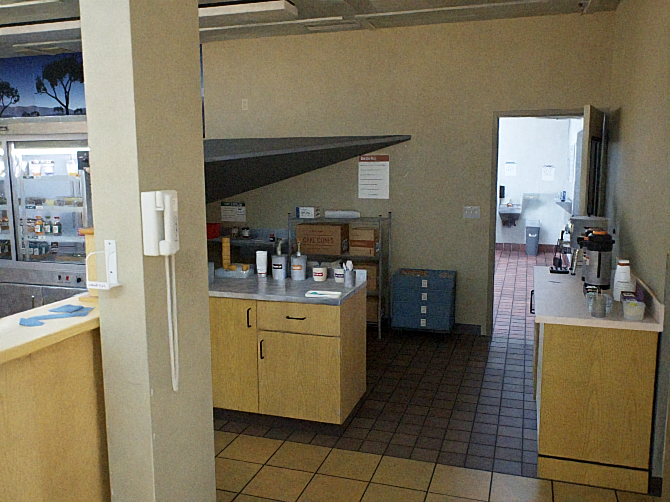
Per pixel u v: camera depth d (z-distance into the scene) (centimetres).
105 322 214.8
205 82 644.8
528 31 537.6
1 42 585.2
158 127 211.9
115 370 216.3
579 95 531.7
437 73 567.5
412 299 561.4
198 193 239.4
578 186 894.8
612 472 308.9
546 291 367.2
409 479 319.7
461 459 340.9
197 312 242.2
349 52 591.2
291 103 617.4
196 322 241.8
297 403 367.6
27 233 463.2
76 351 213.7
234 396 381.1
